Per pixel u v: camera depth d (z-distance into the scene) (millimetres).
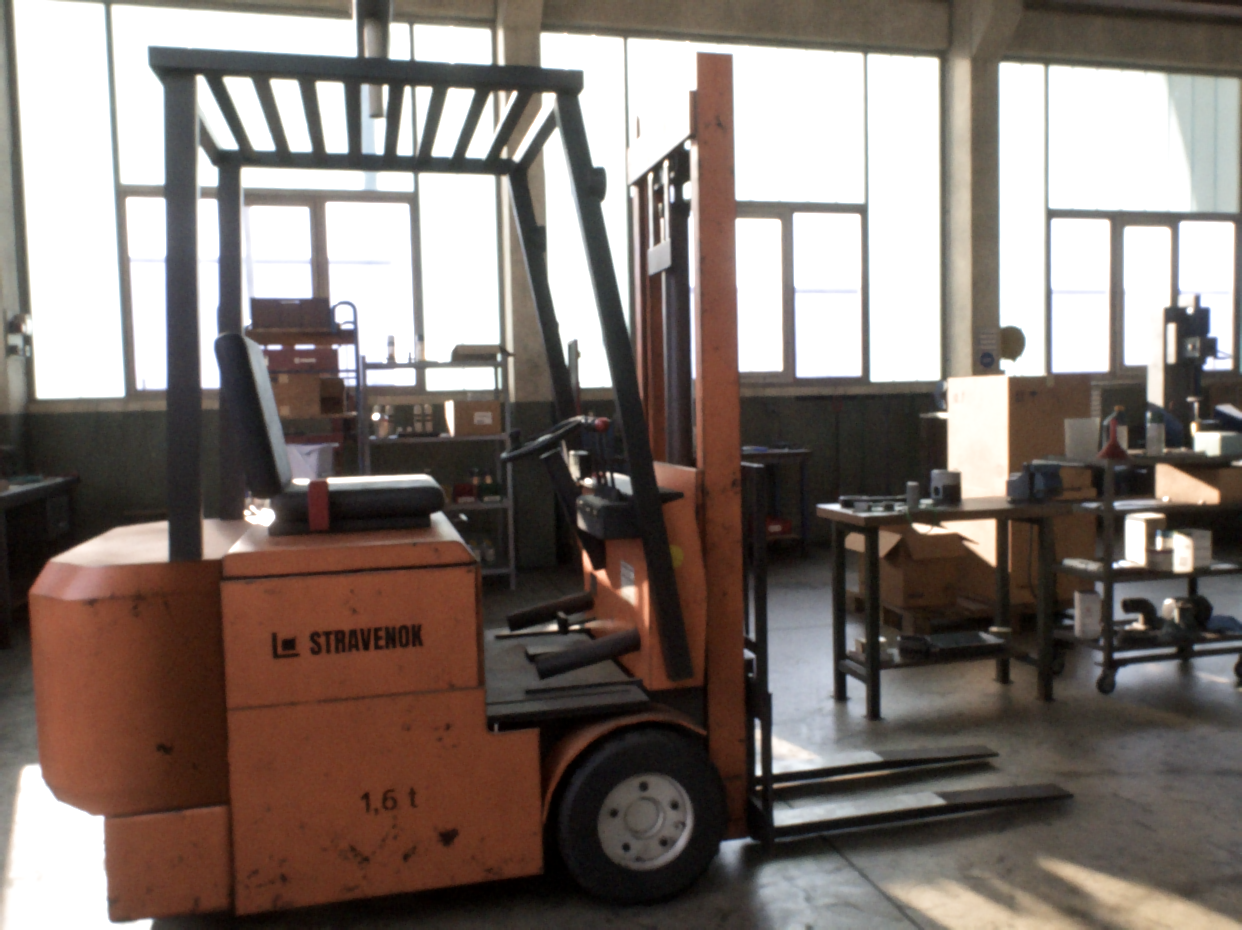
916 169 9369
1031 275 9718
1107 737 3911
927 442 8627
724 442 2830
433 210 8333
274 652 2415
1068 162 9753
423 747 2512
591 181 2563
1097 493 9600
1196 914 2580
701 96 2764
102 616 2320
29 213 7616
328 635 2443
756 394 8992
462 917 2654
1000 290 9138
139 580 2348
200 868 2399
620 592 3020
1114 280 9915
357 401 5420
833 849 3000
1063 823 3142
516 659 3094
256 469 2645
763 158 9002
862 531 4210
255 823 2424
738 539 2855
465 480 8408
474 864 2558
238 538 2769
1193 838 3016
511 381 8228
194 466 2386
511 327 8111
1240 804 3253
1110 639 4402
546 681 2841
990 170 9052
